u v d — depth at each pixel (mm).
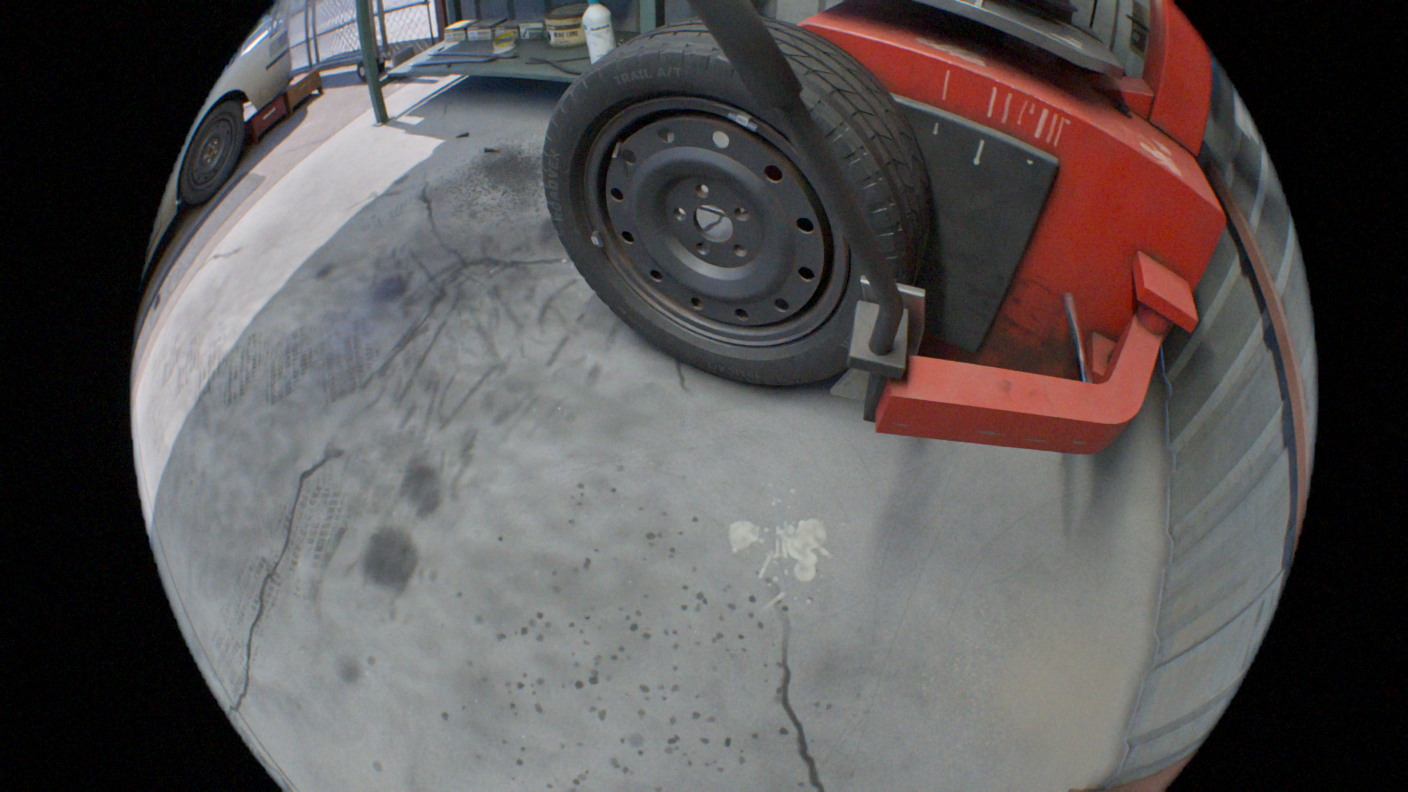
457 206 1394
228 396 984
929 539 869
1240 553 523
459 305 1160
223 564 727
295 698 608
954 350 1024
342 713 622
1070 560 834
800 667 747
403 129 1754
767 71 318
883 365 566
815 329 873
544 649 748
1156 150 582
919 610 797
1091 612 770
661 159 757
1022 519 887
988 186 731
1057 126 620
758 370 965
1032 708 680
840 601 809
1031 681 708
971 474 942
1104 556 833
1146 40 645
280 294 1203
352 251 1295
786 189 711
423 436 957
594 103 696
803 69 581
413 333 1110
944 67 650
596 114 716
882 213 637
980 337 940
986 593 809
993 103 652
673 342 1020
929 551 857
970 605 798
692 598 809
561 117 738
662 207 854
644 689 720
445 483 903
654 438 974
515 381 1039
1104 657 715
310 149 1787
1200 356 938
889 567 841
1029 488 924
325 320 1137
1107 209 662
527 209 1372
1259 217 615
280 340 1098
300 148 1821
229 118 1561
